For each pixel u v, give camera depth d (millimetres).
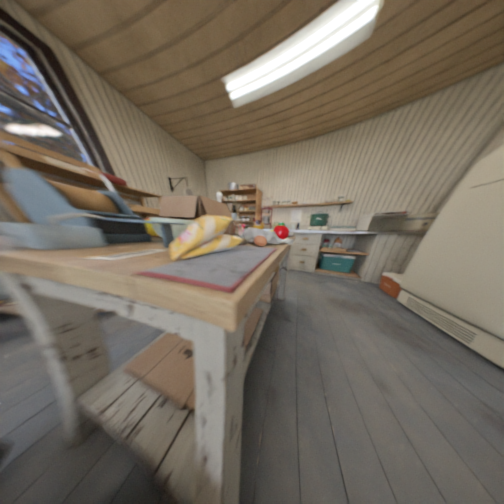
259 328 777
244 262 224
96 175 1458
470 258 1013
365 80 1629
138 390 524
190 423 448
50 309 434
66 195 376
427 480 557
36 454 593
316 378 733
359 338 1002
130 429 452
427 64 1616
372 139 2077
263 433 568
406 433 628
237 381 265
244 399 642
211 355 208
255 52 1403
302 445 555
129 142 1961
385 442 596
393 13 1304
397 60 1537
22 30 1499
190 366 566
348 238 2467
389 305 1466
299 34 1150
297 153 2412
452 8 1356
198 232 251
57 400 706
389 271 1919
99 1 1353
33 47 1548
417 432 638
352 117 1997
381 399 701
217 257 255
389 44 1435
